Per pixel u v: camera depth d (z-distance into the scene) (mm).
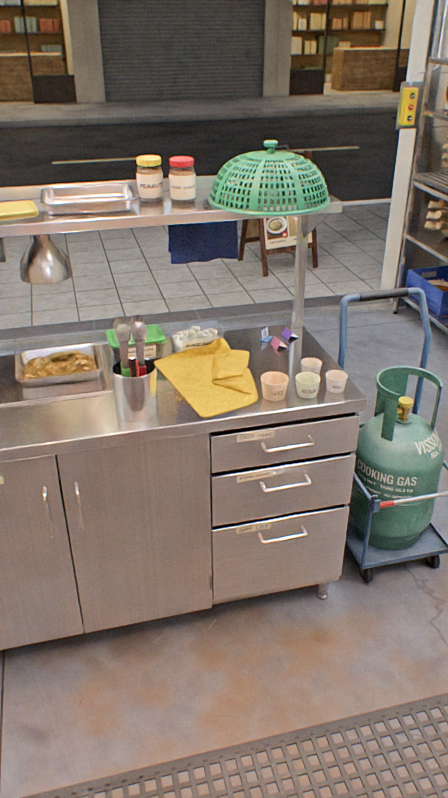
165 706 1992
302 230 2124
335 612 2299
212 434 1838
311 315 4504
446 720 1946
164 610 2119
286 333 2228
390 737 1906
